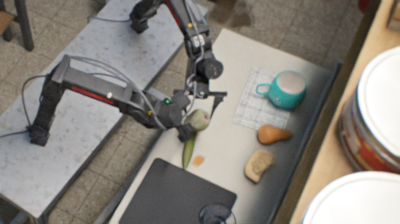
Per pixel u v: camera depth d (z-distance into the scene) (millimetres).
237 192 1886
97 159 2943
